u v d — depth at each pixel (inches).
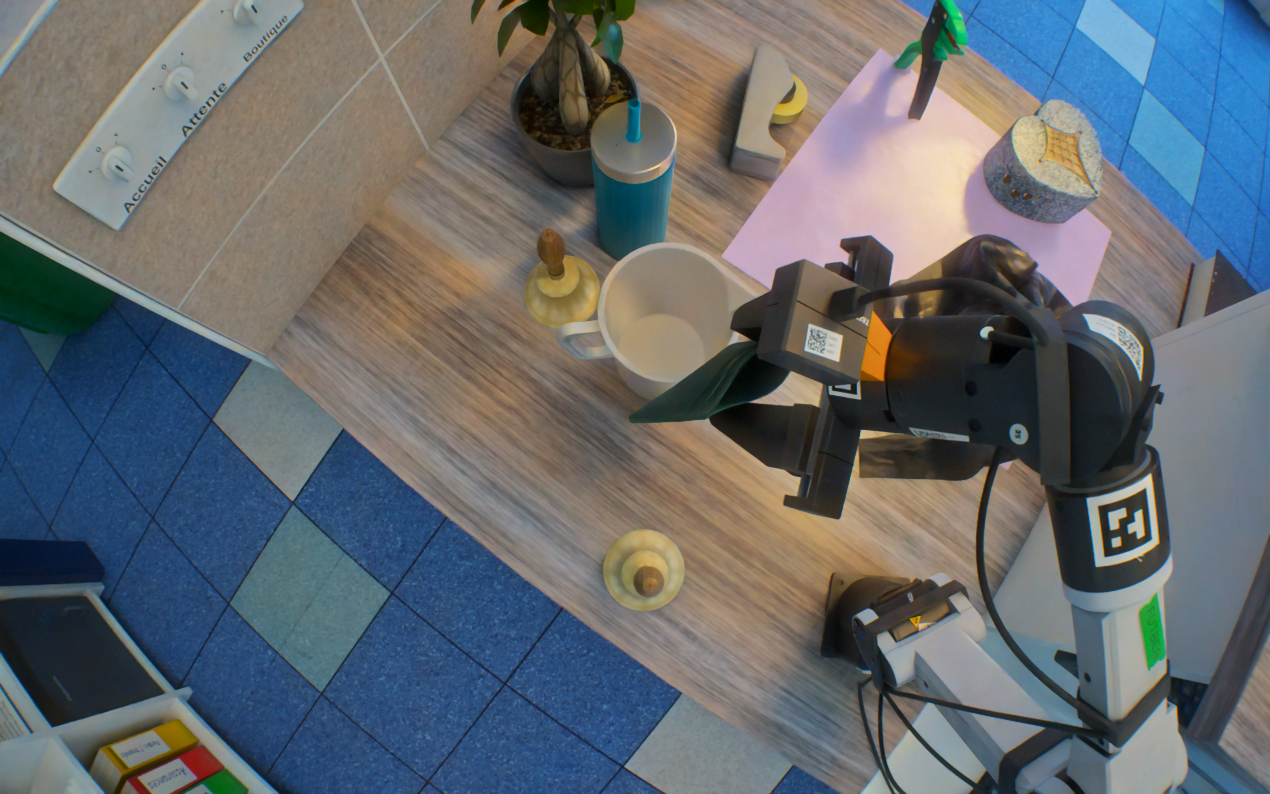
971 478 28.18
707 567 27.64
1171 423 21.09
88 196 14.82
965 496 28.05
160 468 57.66
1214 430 18.05
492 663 54.92
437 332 29.36
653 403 16.86
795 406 14.25
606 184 23.26
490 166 30.72
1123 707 9.68
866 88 31.51
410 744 53.53
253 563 56.25
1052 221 30.00
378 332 29.37
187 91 15.37
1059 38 66.53
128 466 57.67
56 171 13.51
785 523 27.93
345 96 23.32
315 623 55.35
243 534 56.66
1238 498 15.12
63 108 12.55
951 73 31.85
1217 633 13.10
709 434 28.58
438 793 52.72
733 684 26.78
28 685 37.14
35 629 41.23
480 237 30.11
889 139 30.99
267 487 57.44
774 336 11.35
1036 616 23.09
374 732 53.67
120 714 42.02
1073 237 30.21
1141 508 8.98
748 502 28.09
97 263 16.90
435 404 28.82
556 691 54.53
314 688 54.30
